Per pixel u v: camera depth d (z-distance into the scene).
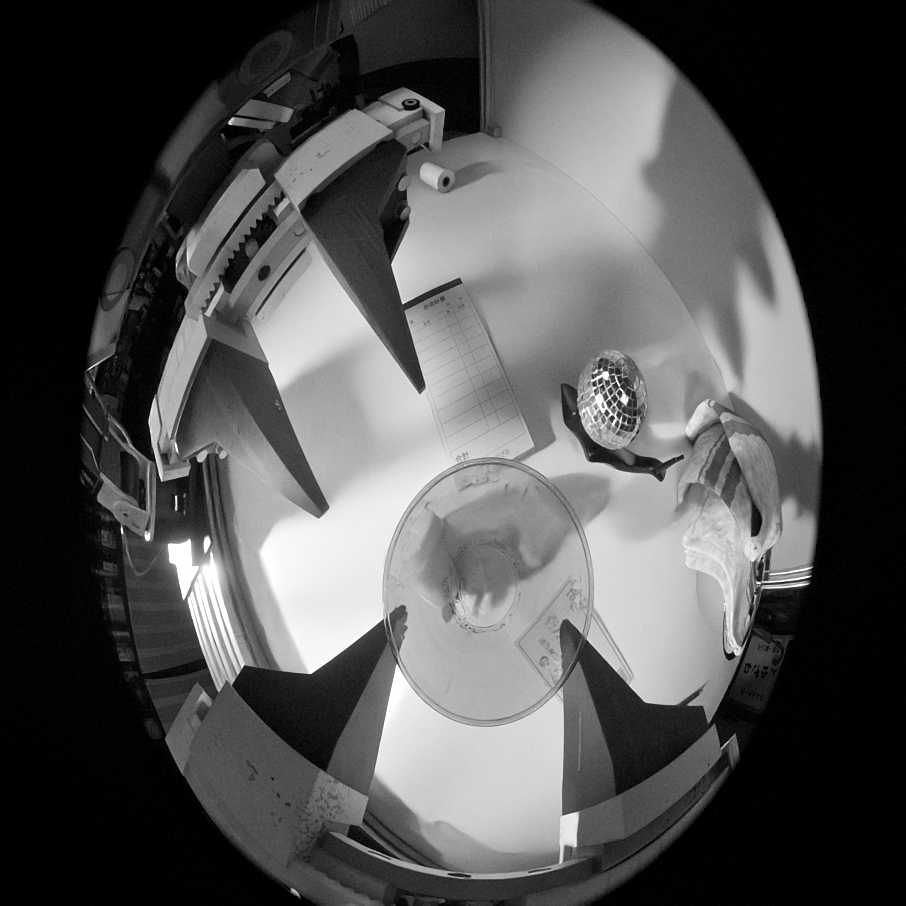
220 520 0.220
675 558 0.181
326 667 0.050
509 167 0.324
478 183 0.311
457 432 0.218
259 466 0.055
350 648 0.060
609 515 0.201
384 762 0.163
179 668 0.232
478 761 0.160
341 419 0.239
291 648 0.194
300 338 0.269
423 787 0.153
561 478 0.212
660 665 0.156
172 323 0.530
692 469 0.163
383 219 0.070
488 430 0.216
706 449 0.156
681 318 0.239
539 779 0.145
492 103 0.295
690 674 0.137
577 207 0.292
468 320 0.240
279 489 0.058
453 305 0.245
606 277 0.256
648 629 0.170
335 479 0.227
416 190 0.317
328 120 0.853
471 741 0.167
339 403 0.243
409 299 0.262
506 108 0.290
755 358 0.115
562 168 0.316
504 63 0.184
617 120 0.139
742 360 0.149
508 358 0.238
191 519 0.174
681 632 0.159
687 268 0.202
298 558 0.214
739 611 0.079
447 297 0.248
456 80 0.615
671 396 0.217
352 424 0.237
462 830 0.130
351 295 0.066
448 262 0.271
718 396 0.209
